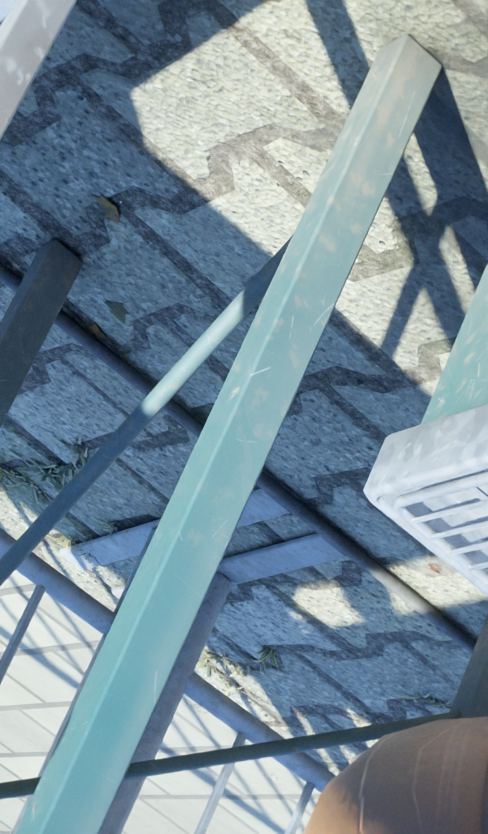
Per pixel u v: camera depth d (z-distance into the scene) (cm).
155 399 172.4
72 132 201.1
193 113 189.3
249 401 153.2
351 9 167.2
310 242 158.3
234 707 267.5
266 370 154.4
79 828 141.0
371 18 167.0
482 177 177.4
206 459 151.4
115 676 144.2
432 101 172.6
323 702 294.0
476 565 158.7
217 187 198.0
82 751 142.0
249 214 199.0
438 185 181.2
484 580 160.0
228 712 267.0
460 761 9.5
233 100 184.9
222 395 155.7
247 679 300.1
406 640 264.0
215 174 196.3
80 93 195.3
